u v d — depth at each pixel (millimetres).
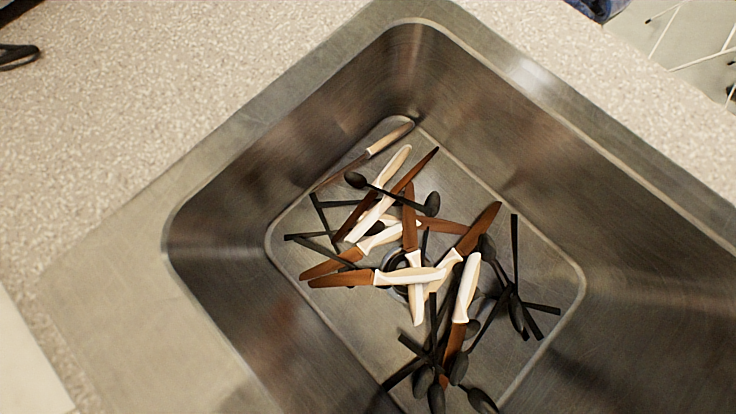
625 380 249
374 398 299
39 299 203
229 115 242
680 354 232
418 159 408
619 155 223
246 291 266
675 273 256
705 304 238
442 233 380
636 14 1354
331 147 359
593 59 249
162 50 260
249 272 300
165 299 202
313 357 268
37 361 193
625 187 233
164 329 197
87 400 189
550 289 360
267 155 263
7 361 181
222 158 229
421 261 366
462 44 255
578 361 296
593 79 244
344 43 255
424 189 396
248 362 197
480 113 300
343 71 259
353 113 336
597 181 250
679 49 1301
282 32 262
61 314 200
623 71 245
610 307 315
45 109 246
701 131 230
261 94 242
